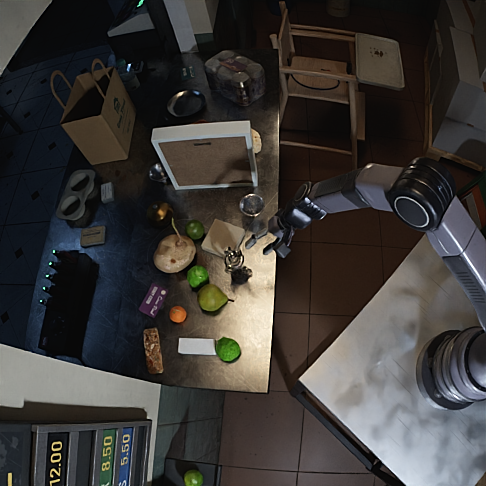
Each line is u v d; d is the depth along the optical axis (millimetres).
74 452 457
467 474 768
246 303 1015
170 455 998
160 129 909
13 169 2601
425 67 2196
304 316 1934
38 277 1196
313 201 659
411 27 2365
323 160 2141
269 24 2573
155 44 1402
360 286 1919
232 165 1009
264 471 1774
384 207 511
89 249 1184
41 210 2420
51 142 2590
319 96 1619
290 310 1954
